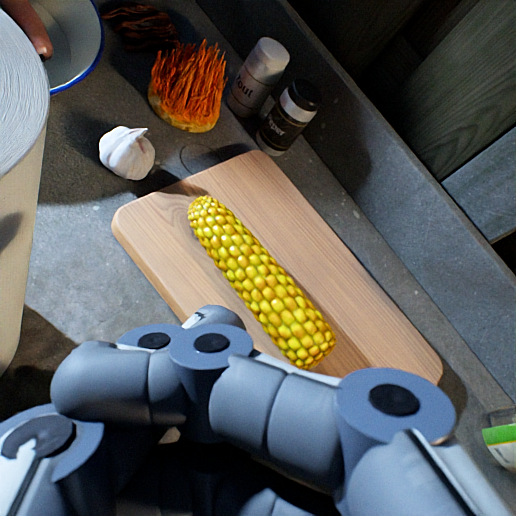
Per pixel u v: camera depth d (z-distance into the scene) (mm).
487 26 468
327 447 62
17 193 135
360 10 553
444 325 546
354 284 476
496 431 450
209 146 497
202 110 477
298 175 550
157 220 391
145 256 367
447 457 54
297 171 553
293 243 461
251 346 79
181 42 567
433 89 530
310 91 487
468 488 50
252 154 499
